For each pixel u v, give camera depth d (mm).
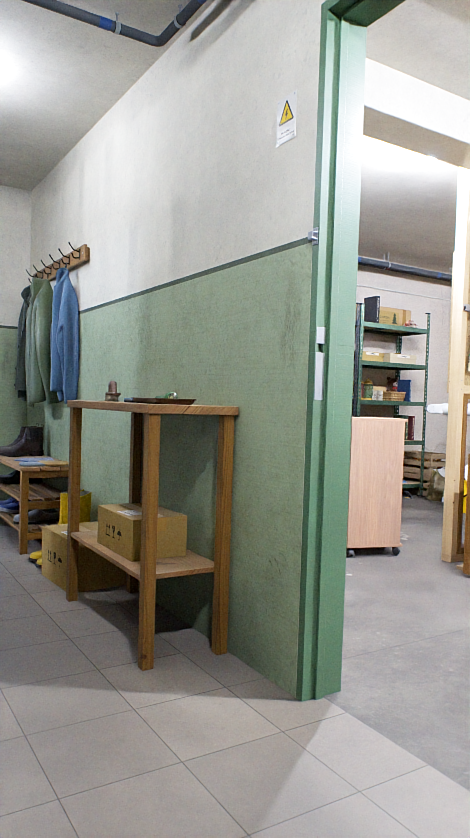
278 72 2010
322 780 1495
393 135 3011
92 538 2611
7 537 3919
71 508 2716
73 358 3679
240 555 2179
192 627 2469
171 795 1420
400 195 4469
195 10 2303
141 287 2919
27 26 2565
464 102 3037
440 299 6942
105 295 3319
